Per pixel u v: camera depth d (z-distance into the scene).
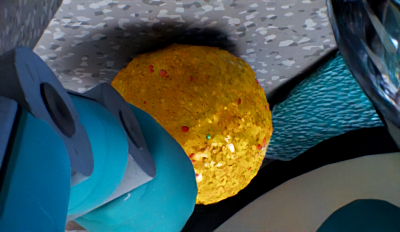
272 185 0.375
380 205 0.227
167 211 0.208
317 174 0.358
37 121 0.143
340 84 0.331
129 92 0.290
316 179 0.358
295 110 0.343
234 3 0.285
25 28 0.313
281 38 0.307
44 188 0.130
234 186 0.297
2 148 0.130
